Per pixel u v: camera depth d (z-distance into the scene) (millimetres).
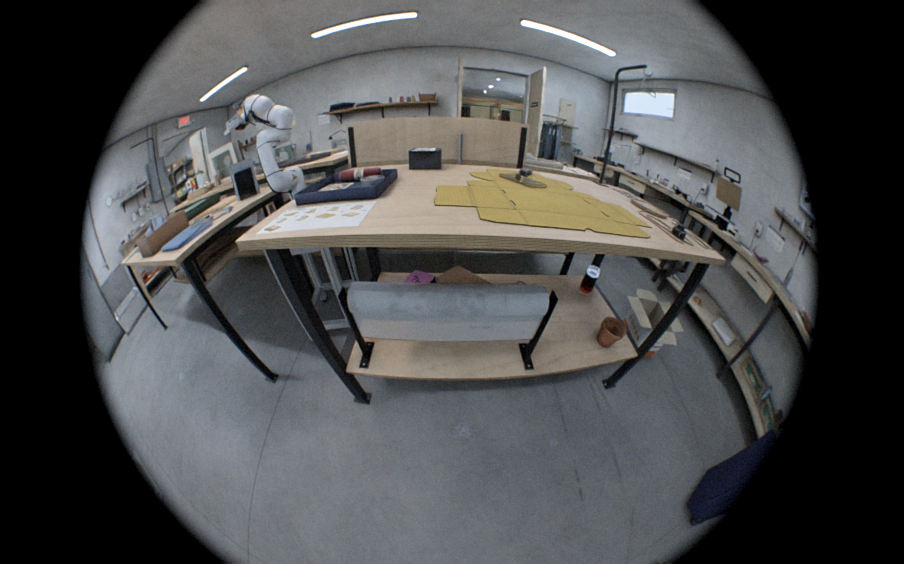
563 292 1062
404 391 917
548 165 1072
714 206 1054
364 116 2713
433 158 735
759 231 487
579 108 2545
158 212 1175
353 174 585
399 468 623
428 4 988
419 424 791
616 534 233
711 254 352
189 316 1022
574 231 351
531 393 908
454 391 929
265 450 536
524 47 1845
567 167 1167
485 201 442
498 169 806
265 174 618
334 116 2651
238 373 810
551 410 825
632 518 267
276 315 1218
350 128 891
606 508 371
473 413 839
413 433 755
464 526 428
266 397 756
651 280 1659
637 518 253
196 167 2067
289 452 573
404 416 816
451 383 963
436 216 372
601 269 1785
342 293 563
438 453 688
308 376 912
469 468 636
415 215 375
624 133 2238
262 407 705
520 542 343
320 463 576
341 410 800
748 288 663
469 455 682
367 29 1353
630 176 1817
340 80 2290
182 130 1165
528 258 1886
